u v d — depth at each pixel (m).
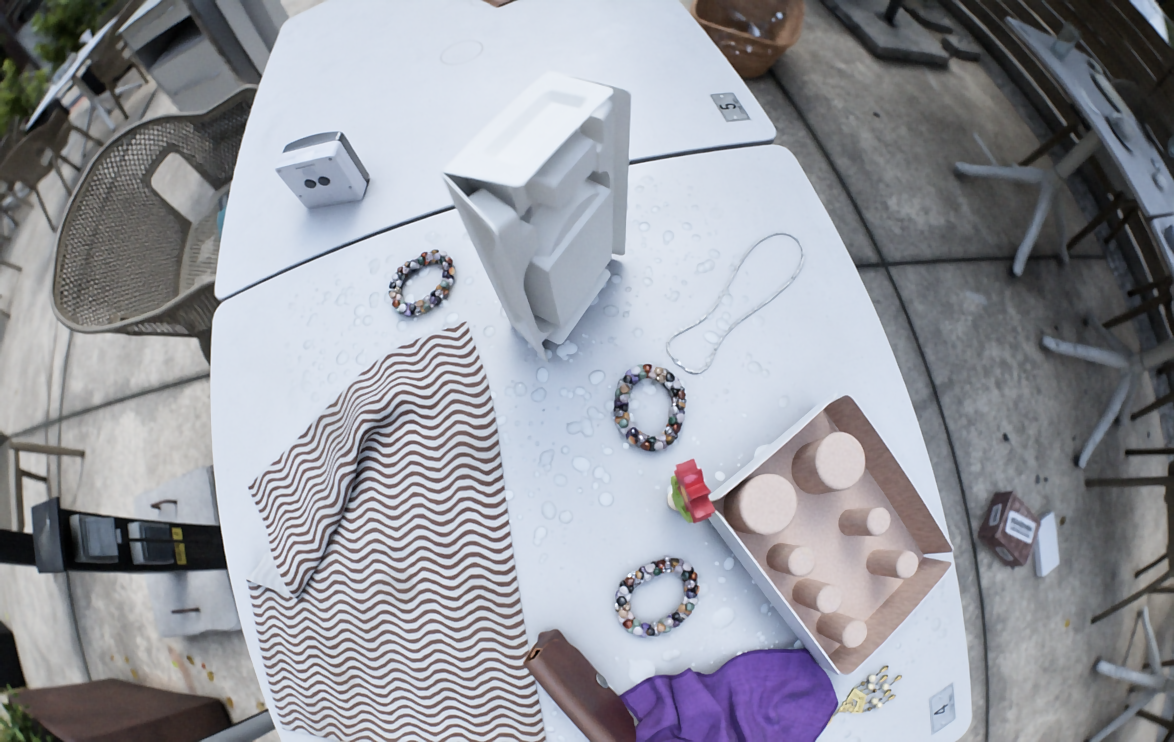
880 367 0.432
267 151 0.530
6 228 1.731
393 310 0.452
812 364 0.434
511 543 0.390
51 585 0.924
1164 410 1.133
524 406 0.425
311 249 0.476
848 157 1.415
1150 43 0.573
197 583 0.912
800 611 0.369
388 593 0.375
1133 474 1.066
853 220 1.338
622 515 0.398
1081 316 1.262
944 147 1.464
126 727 0.470
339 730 0.326
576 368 0.434
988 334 1.234
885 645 0.356
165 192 1.472
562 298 0.364
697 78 0.543
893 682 0.339
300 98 0.561
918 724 0.325
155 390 1.203
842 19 1.622
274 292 0.462
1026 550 0.953
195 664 0.938
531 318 0.332
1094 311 1.271
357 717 0.336
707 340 0.440
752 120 0.521
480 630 0.368
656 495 0.403
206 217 0.877
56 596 0.913
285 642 0.355
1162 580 0.608
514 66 0.552
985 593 1.008
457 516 0.396
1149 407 1.019
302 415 0.422
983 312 1.255
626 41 0.567
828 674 0.352
